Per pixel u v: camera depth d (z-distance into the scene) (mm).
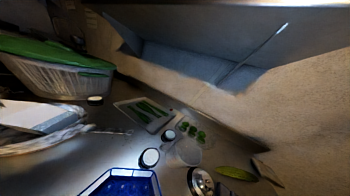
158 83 637
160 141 303
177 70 516
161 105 587
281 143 369
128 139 268
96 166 184
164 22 254
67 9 1015
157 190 182
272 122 361
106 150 219
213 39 247
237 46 237
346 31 111
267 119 366
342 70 240
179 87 550
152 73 635
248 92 369
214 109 476
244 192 240
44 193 134
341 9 93
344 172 302
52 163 166
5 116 134
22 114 145
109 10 313
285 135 353
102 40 842
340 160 298
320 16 105
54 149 186
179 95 572
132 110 404
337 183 321
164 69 564
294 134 338
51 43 251
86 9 803
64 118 175
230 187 240
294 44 160
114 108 384
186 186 206
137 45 553
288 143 357
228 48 267
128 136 278
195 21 199
